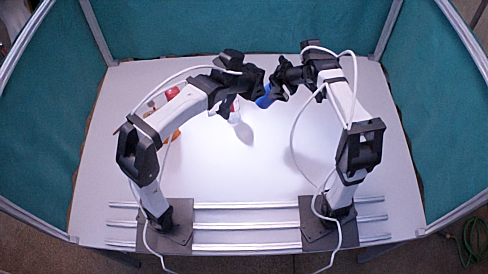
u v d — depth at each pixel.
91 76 1.230
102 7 1.107
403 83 1.177
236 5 1.167
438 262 1.545
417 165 1.095
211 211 1.016
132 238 0.954
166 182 1.067
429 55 0.967
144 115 0.998
